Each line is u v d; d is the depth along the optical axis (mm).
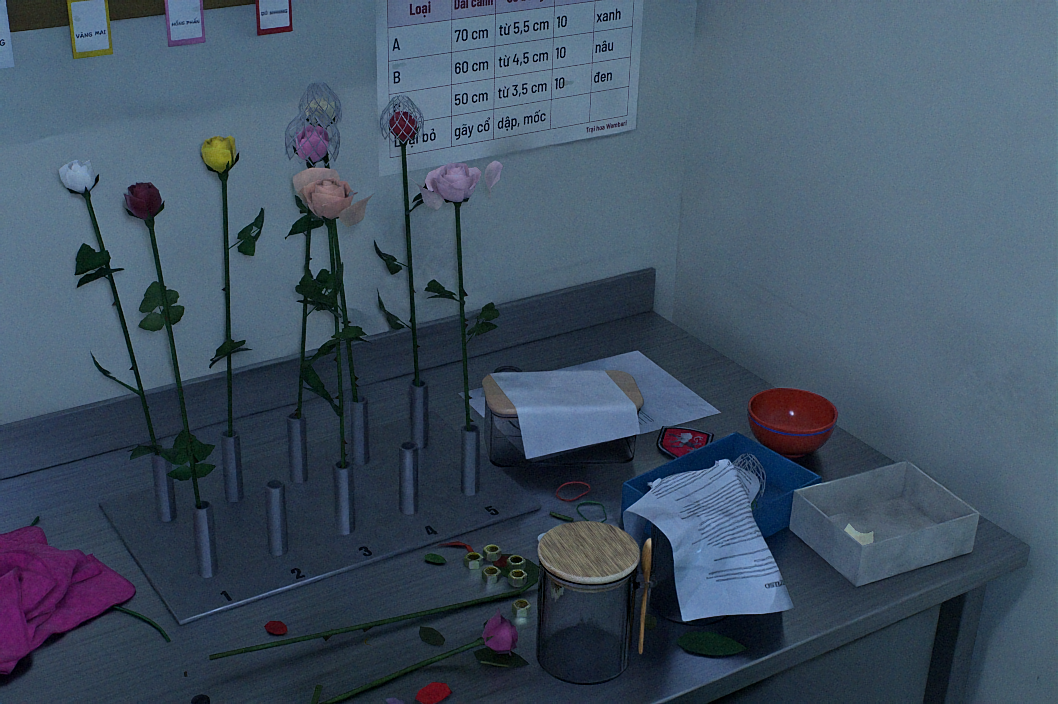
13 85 1660
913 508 1814
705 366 2148
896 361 1952
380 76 1901
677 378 2113
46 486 1819
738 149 2130
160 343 1889
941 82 1779
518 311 2168
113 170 1763
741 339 2224
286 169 1887
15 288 1756
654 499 1572
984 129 1739
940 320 1868
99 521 1753
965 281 1818
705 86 2162
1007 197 1733
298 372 2002
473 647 1537
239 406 1973
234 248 1892
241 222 1883
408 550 1712
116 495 1804
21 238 1736
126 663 1522
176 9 1688
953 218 1811
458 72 1961
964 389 1859
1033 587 1835
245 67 1801
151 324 1545
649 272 2278
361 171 1948
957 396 1872
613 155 2167
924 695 1898
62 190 1739
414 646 1558
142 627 1576
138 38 1716
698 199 2237
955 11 1737
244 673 1513
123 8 1673
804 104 1992
